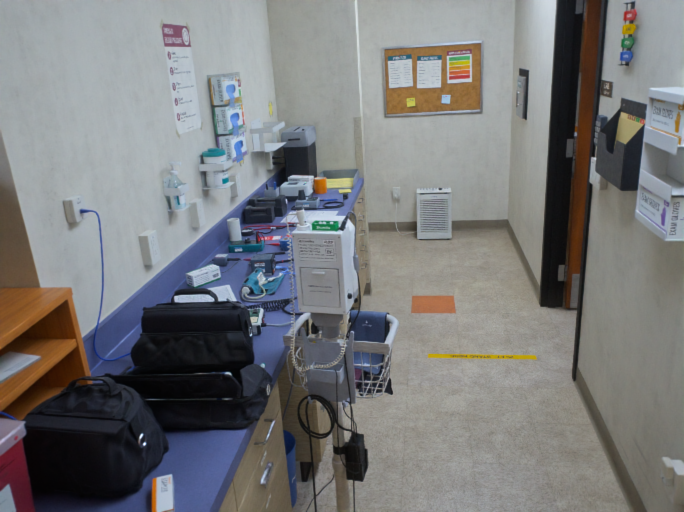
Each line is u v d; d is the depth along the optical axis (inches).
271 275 93.14
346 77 151.27
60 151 63.90
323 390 63.72
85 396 49.57
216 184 103.24
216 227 108.12
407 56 205.92
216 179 102.94
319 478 98.95
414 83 208.71
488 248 203.16
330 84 152.47
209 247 104.52
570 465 97.89
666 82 73.80
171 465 50.73
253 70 136.06
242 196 126.72
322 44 149.37
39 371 55.02
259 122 139.71
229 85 111.03
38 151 60.28
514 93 200.21
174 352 61.47
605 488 92.41
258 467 61.02
